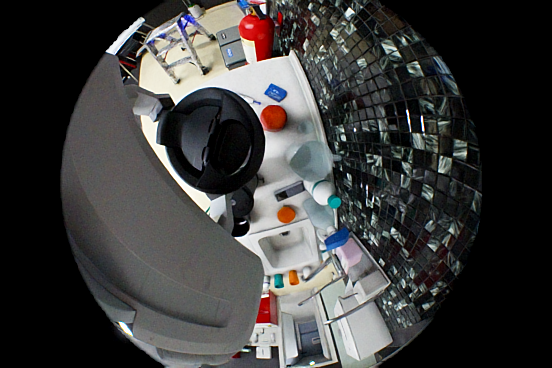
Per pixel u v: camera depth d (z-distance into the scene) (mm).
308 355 1855
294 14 125
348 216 402
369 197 255
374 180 225
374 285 174
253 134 59
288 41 273
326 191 329
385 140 157
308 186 417
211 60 891
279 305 2075
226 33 493
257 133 57
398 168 144
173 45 392
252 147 63
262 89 372
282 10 134
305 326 3994
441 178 55
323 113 354
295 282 626
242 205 290
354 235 365
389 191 179
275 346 1008
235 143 85
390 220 183
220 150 86
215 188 70
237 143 85
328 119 341
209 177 75
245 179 64
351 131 253
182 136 74
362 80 139
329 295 1933
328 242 286
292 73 351
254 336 1275
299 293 2380
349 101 210
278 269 649
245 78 353
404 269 119
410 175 118
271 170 470
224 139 83
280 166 466
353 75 153
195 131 73
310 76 305
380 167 194
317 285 2279
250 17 158
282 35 270
